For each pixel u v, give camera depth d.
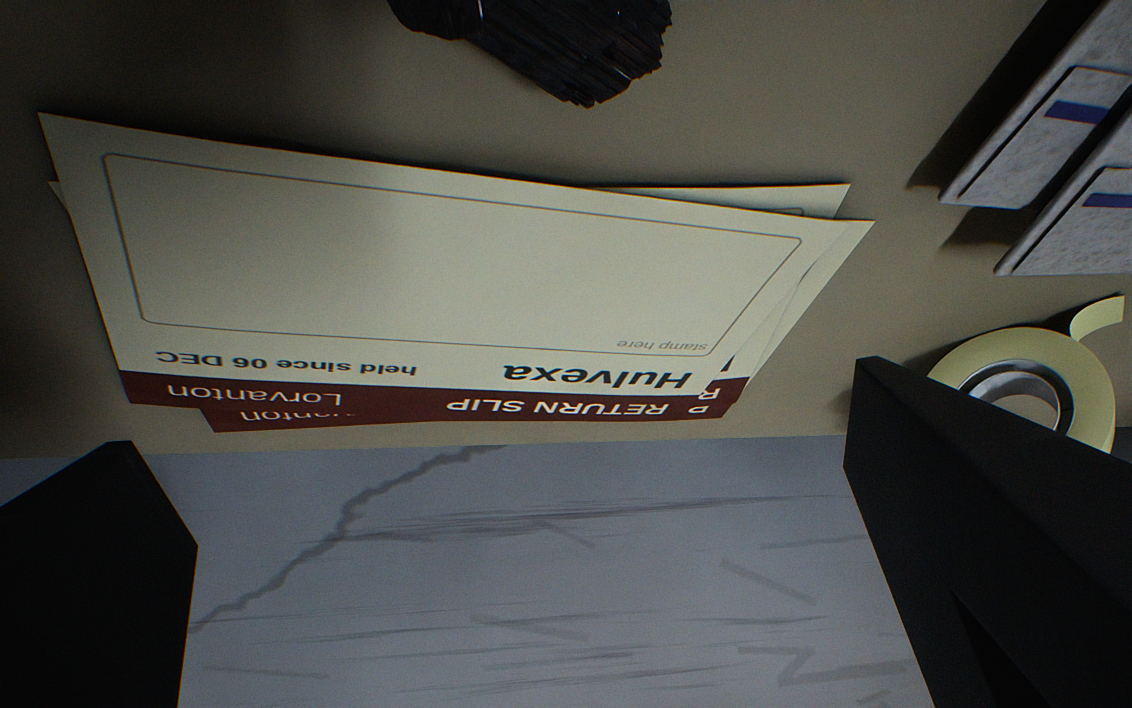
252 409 0.259
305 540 0.381
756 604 0.425
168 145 0.165
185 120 0.165
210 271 0.199
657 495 0.425
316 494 0.387
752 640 0.420
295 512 0.383
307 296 0.212
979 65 0.180
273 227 0.189
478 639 0.390
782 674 0.420
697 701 0.407
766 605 0.426
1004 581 0.053
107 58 0.151
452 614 0.389
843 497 0.450
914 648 0.069
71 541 0.056
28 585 0.052
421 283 0.214
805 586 0.433
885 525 0.068
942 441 0.057
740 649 0.418
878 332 0.277
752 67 0.172
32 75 0.152
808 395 0.312
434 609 0.388
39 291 0.204
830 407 0.324
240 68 0.156
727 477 0.437
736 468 0.439
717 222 0.208
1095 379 0.273
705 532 0.427
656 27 0.148
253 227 0.188
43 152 0.168
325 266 0.203
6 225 0.184
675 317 0.244
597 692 0.397
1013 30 0.172
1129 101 0.180
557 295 0.226
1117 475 0.052
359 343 0.234
